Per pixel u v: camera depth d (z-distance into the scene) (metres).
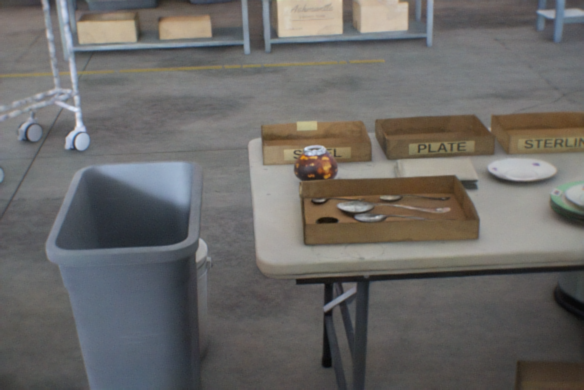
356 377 1.959
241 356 2.744
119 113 5.041
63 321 2.965
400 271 1.783
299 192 1.957
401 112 4.918
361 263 1.765
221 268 3.281
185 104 5.165
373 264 1.767
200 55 6.214
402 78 5.542
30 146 4.570
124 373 1.937
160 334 1.896
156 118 4.939
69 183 4.090
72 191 2.073
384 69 5.746
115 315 1.868
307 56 6.107
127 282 1.828
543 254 1.778
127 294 1.847
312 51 6.232
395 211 1.958
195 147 4.489
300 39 6.195
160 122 4.872
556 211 1.896
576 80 5.397
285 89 5.390
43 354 2.784
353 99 5.165
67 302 3.081
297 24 6.210
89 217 2.185
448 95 5.186
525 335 2.809
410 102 5.082
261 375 2.648
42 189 4.032
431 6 6.145
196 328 2.217
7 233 3.611
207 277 3.220
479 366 2.660
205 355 2.743
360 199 2.016
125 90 5.465
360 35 6.217
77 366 2.718
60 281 3.223
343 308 2.201
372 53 6.134
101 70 5.916
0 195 3.981
